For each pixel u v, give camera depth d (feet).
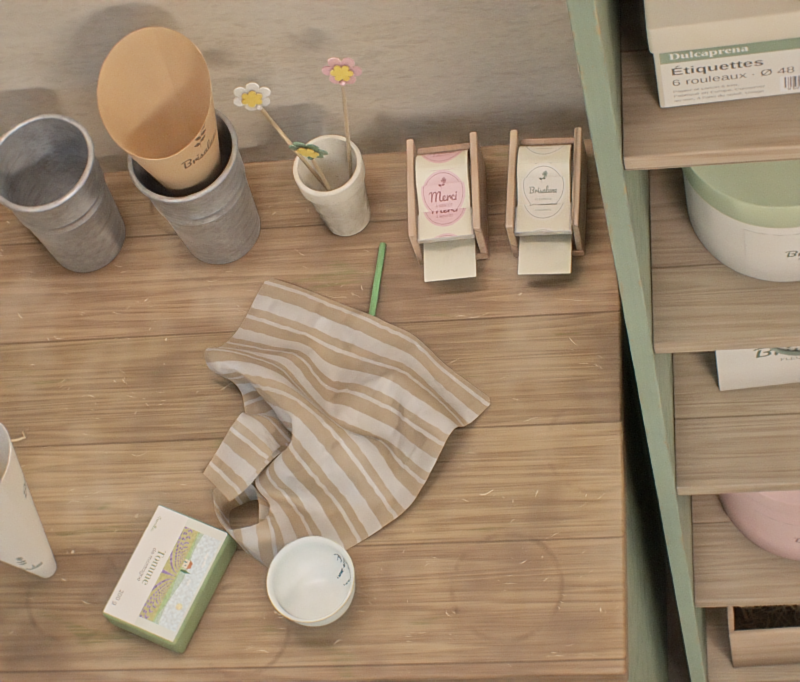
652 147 5.069
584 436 6.905
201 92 6.942
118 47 6.795
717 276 6.053
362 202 7.281
